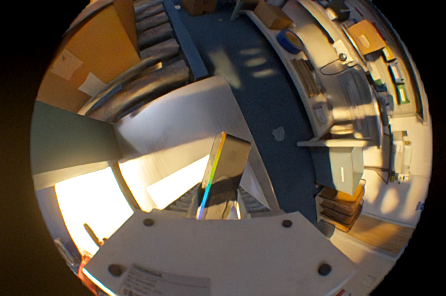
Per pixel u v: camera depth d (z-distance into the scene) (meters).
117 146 0.161
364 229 0.941
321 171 1.111
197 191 0.134
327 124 1.123
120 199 0.164
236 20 1.065
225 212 0.142
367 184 0.925
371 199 0.845
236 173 0.146
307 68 1.013
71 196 0.105
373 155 0.795
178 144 0.199
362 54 0.313
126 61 0.141
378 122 0.363
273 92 1.171
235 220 0.065
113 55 0.104
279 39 0.915
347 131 1.034
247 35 1.101
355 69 0.372
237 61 1.067
